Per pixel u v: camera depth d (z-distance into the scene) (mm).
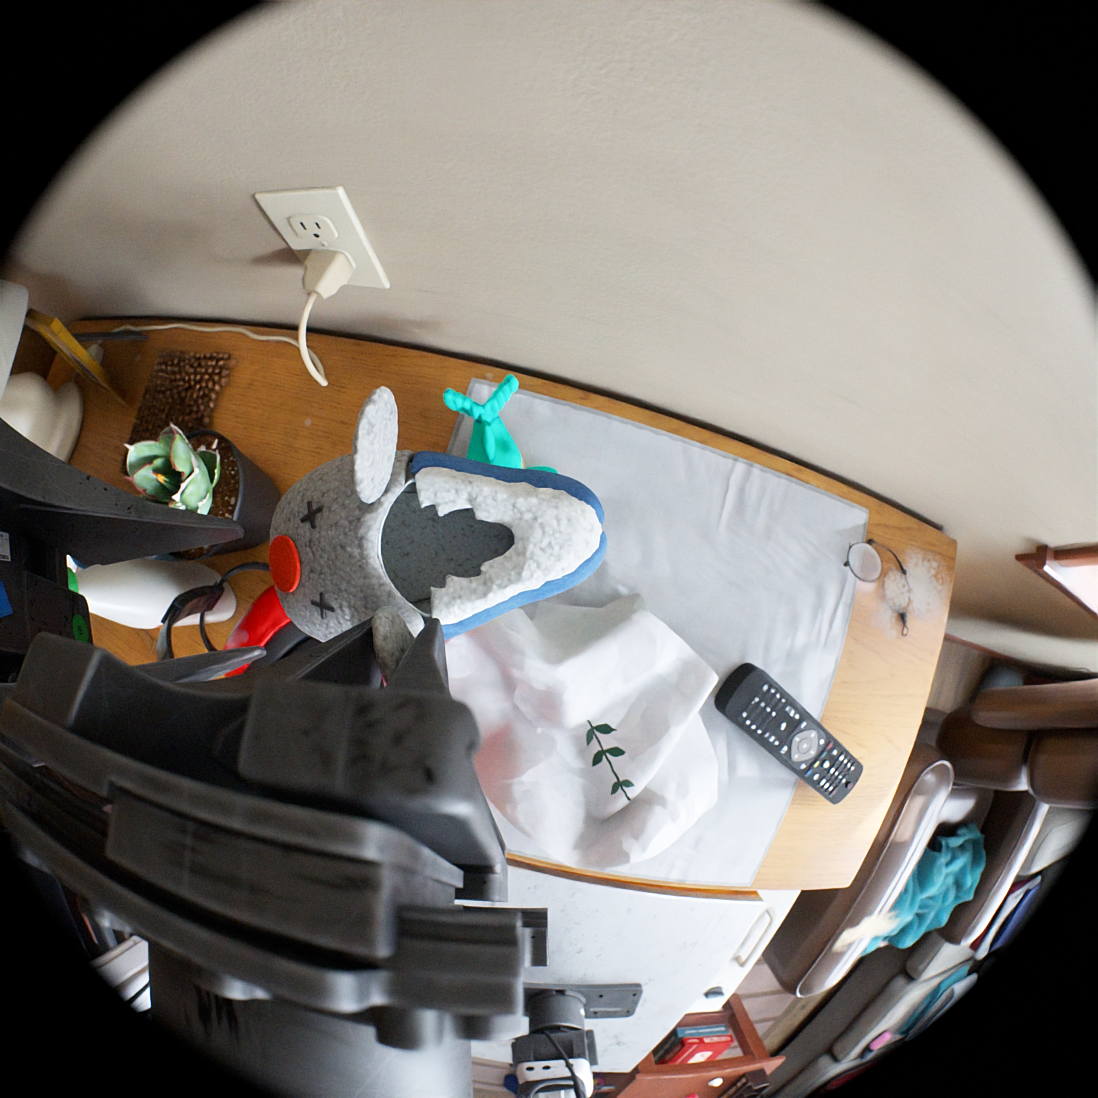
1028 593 448
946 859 618
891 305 171
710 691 381
